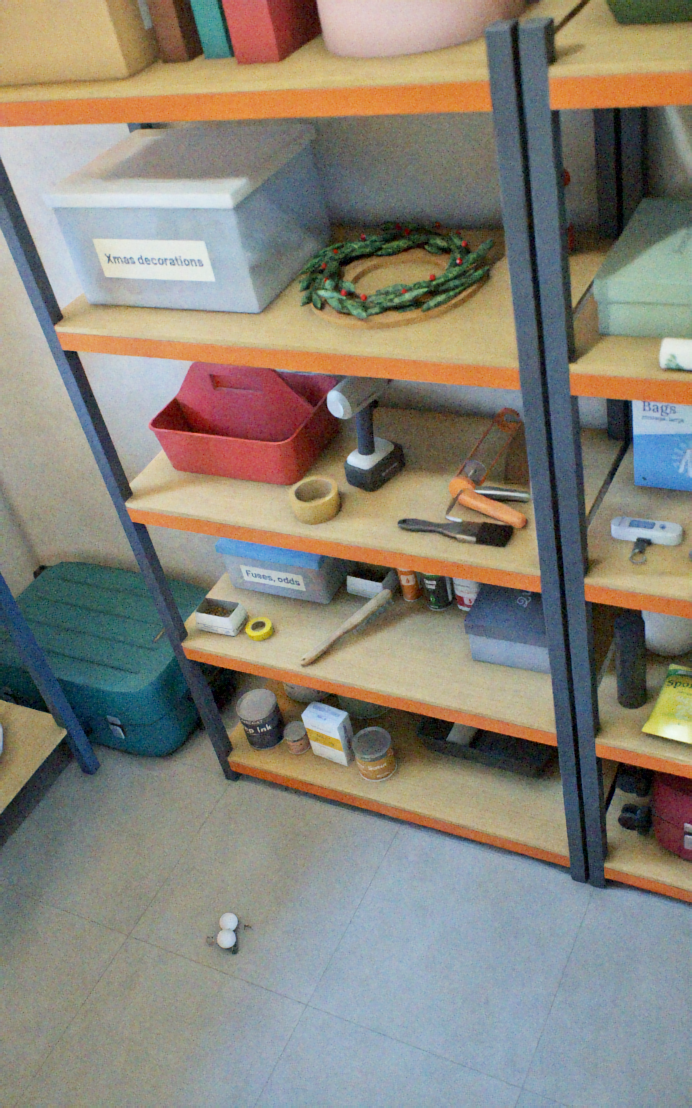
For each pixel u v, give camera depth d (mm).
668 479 2009
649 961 2328
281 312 1925
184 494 2309
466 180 2008
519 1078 2192
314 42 1642
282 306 1943
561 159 1442
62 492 3233
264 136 1975
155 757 3046
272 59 1596
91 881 2761
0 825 2961
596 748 2161
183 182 1864
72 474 3152
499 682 2308
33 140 2403
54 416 3012
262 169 1857
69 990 2534
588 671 2025
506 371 1668
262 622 2574
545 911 2462
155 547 3206
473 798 2613
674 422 1924
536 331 1599
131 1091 2321
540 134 1404
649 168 1846
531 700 2253
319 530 2125
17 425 3115
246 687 3191
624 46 1354
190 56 1692
